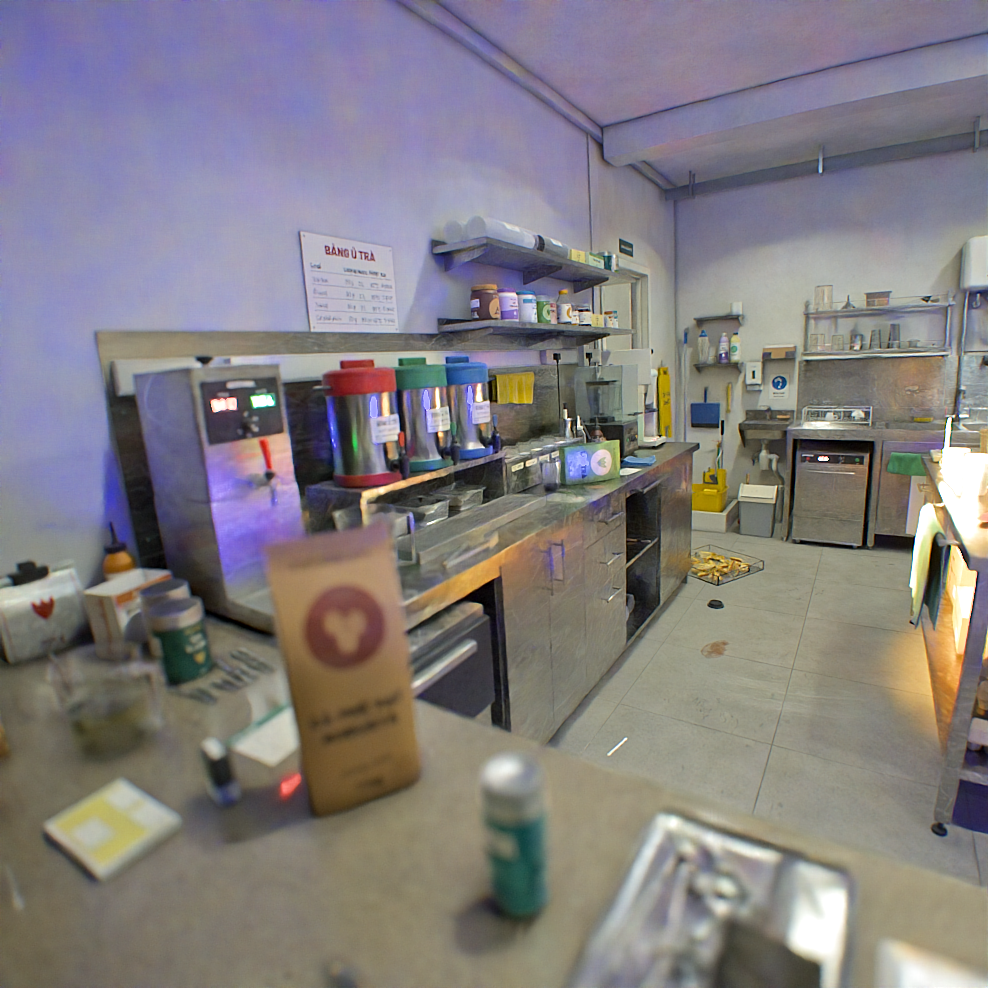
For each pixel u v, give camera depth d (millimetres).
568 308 2717
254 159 1533
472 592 1724
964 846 1495
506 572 1679
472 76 2307
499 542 1654
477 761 730
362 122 1842
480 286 2153
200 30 1365
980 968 417
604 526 2285
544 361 2872
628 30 2279
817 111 2725
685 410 4920
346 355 1836
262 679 962
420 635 1316
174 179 1358
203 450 1126
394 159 1979
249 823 639
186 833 625
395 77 1946
